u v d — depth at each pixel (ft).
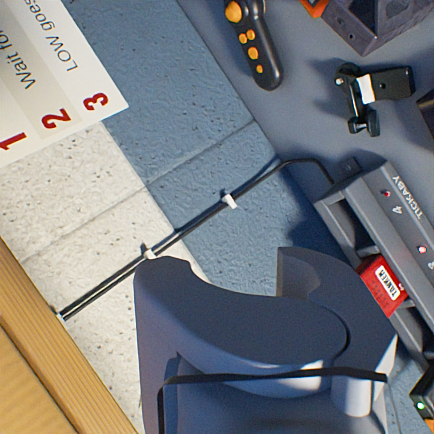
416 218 1.906
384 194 1.932
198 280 0.616
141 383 0.683
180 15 2.357
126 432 0.935
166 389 0.584
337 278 0.613
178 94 2.242
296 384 0.446
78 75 2.031
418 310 2.144
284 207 2.351
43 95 1.947
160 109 2.181
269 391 0.450
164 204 2.076
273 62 2.013
